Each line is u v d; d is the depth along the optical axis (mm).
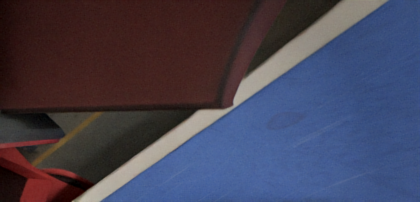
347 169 136
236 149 162
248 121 165
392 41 155
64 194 468
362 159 136
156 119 1235
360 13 168
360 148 138
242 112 169
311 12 1097
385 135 138
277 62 175
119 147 1277
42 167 1485
